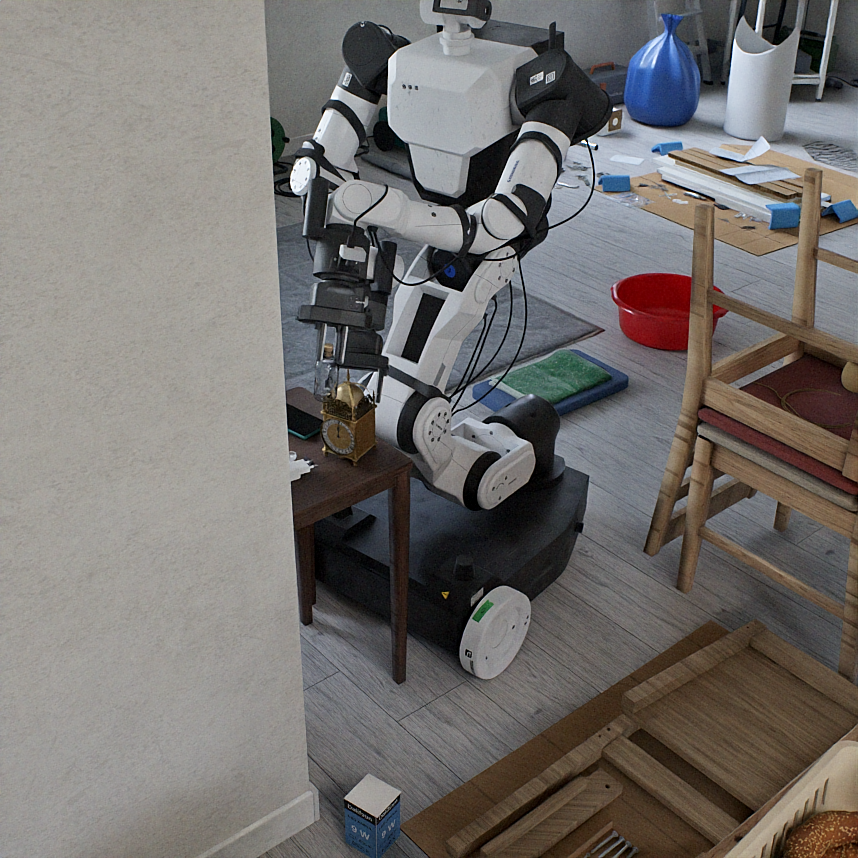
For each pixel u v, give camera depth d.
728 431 2.406
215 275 1.480
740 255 4.512
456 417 3.386
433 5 2.005
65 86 1.246
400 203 1.844
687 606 2.651
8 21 1.177
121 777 1.741
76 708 1.625
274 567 1.773
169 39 1.304
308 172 2.232
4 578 1.456
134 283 1.406
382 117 5.561
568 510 2.685
